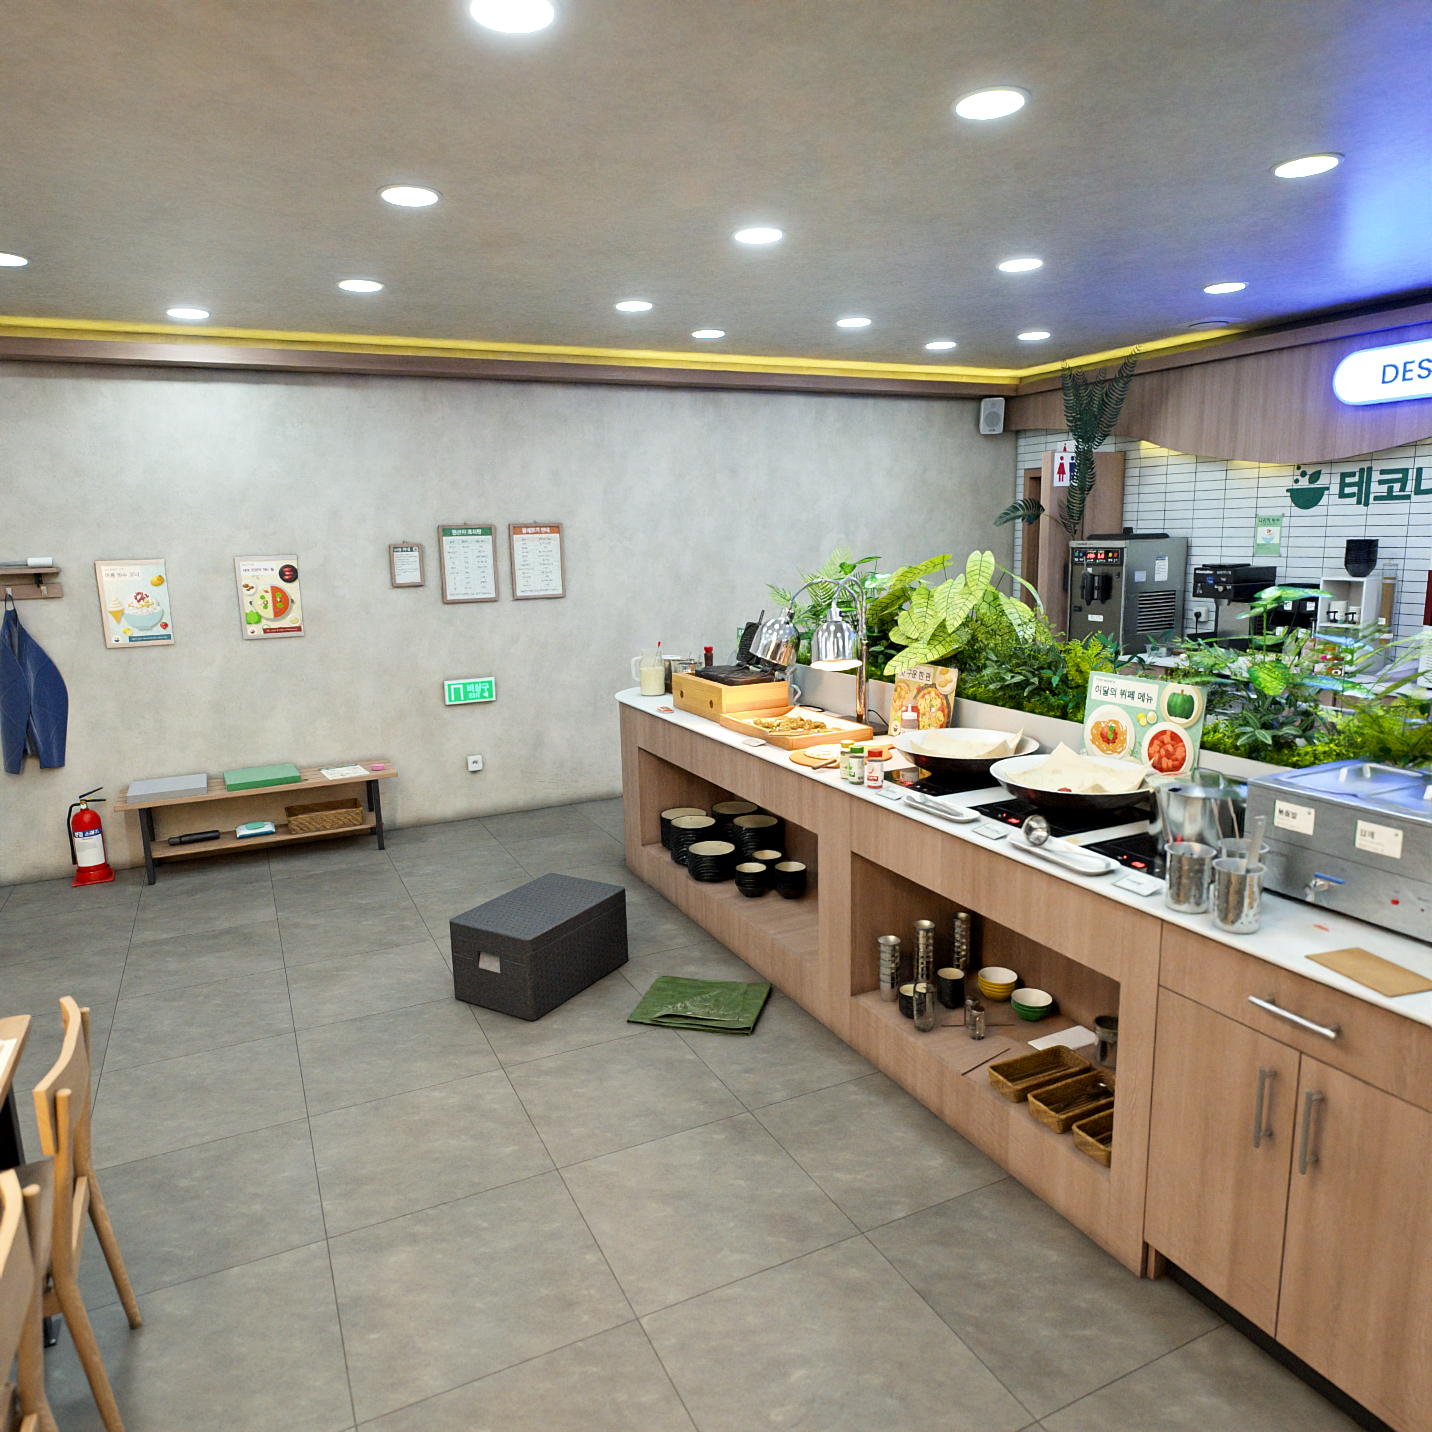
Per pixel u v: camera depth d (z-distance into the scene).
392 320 4.968
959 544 7.529
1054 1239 2.456
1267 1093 1.975
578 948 3.805
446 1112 3.064
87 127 2.573
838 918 3.377
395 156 2.824
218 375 5.277
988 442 7.499
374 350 5.584
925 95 2.513
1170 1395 2.012
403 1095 3.163
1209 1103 2.101
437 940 4.367
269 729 5.651
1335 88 2.535
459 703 6.057
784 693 4.413
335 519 5.631
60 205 3.159
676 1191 2.671
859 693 4.119
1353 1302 1.858
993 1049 2.998
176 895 5.007
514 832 5.913
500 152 2.815
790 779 3.577
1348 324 5.145
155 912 4.784
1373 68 2.426
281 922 4.618
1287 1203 1.964
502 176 3.005
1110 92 2.523
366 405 5.609
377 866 5.368
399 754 5.984
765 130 2.708
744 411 6.606
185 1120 3.058
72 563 5.126
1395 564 5.064
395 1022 3.640
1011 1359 2.108
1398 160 3.068
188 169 2.882
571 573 6.268
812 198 3.281
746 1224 2.537
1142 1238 2.306
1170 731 2.896
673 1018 3.576
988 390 7.181
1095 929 2.339
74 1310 1.832
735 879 4.308
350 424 5.589
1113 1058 2.868
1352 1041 1.808
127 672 5.307
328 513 5.611
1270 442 5.650
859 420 6.992
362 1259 2.450
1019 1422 1.961
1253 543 5.958
